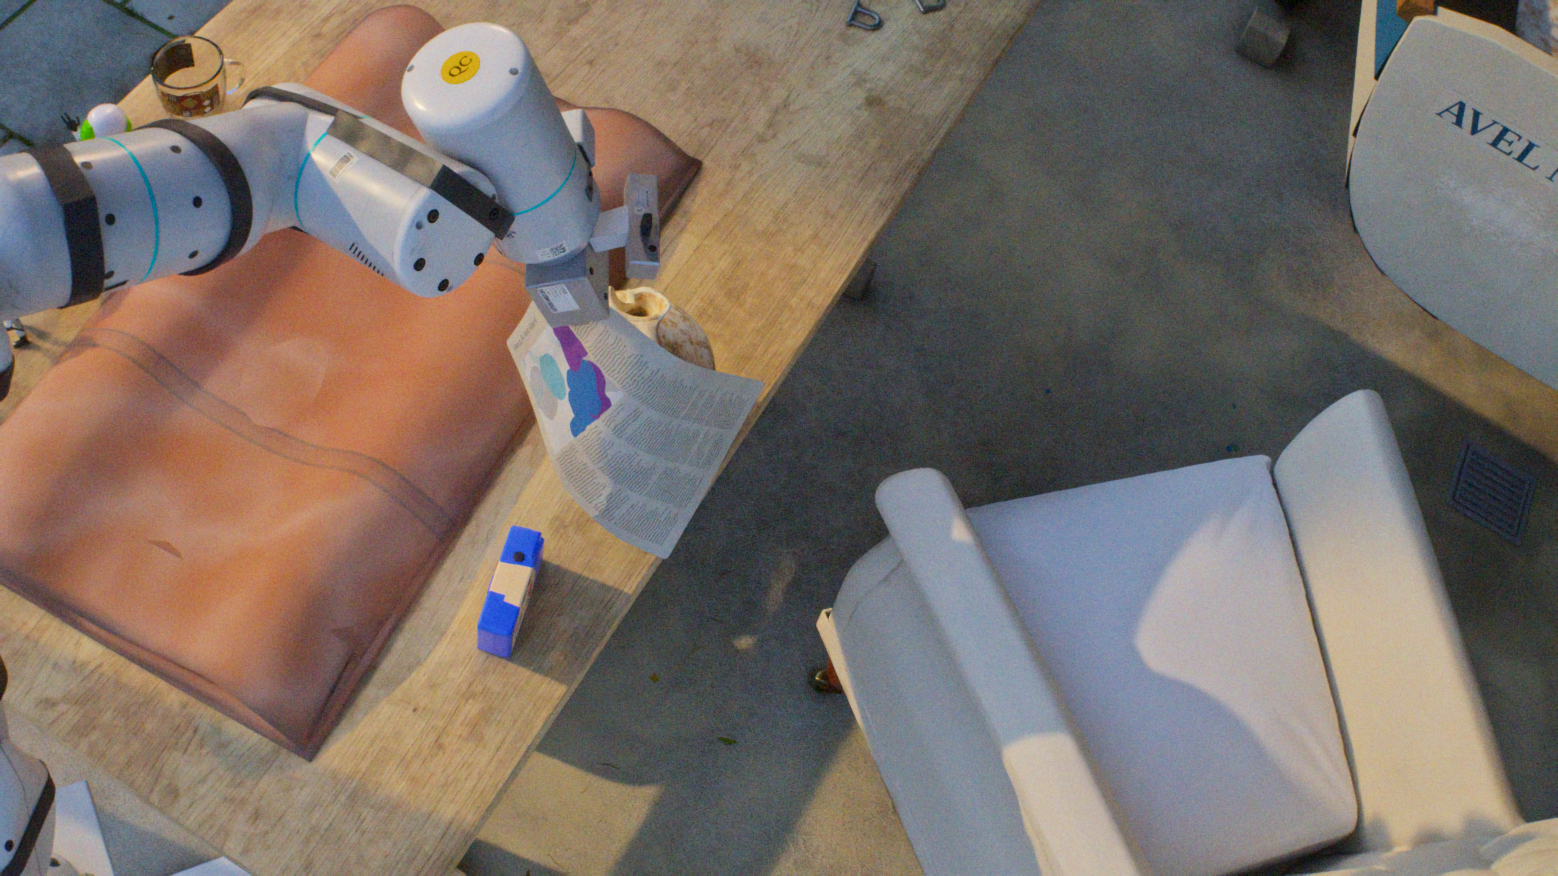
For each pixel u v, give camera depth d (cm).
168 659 140.9
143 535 146.1
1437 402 286.2
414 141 109.8
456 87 106.3
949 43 201.4
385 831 138.2
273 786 138.2
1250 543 204.5
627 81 188.0
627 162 176.2
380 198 105.6
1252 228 299.2
